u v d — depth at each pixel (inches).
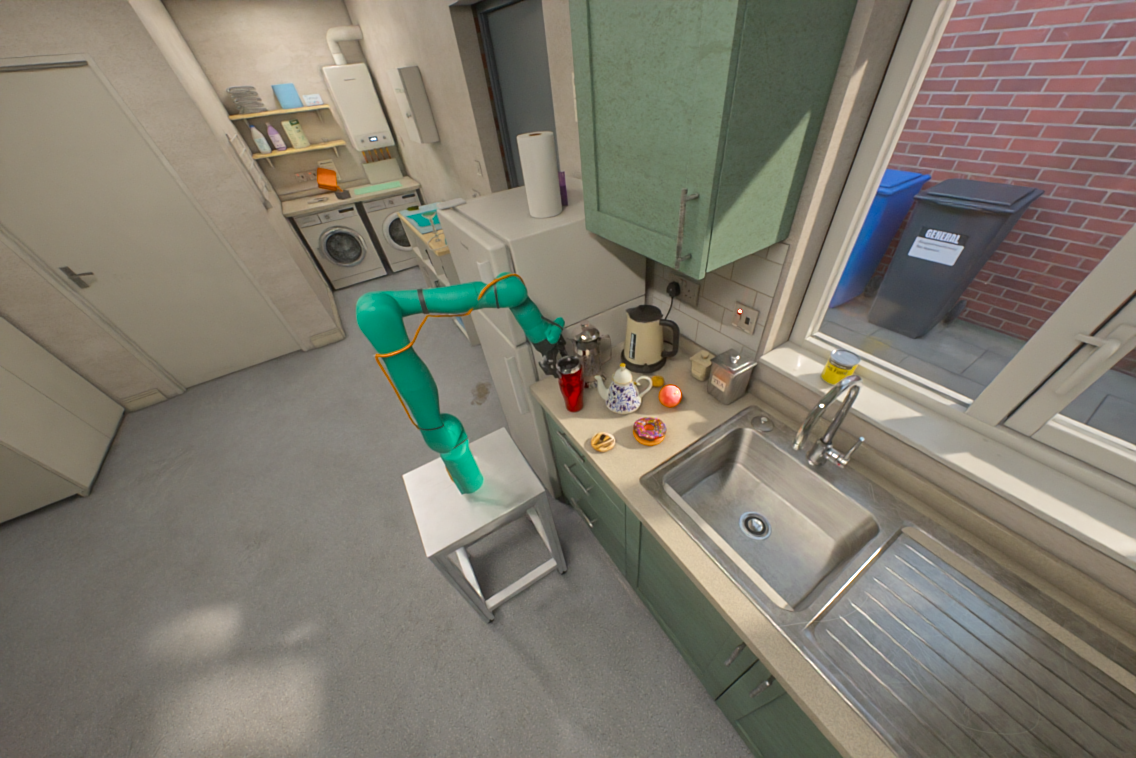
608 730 52.64
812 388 42.17
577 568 69.66
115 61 82.03
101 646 66.19
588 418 49.56
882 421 37.48
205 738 55.54
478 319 64.08
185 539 80.91
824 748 31.21
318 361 128.77
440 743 53.04
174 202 99.36
